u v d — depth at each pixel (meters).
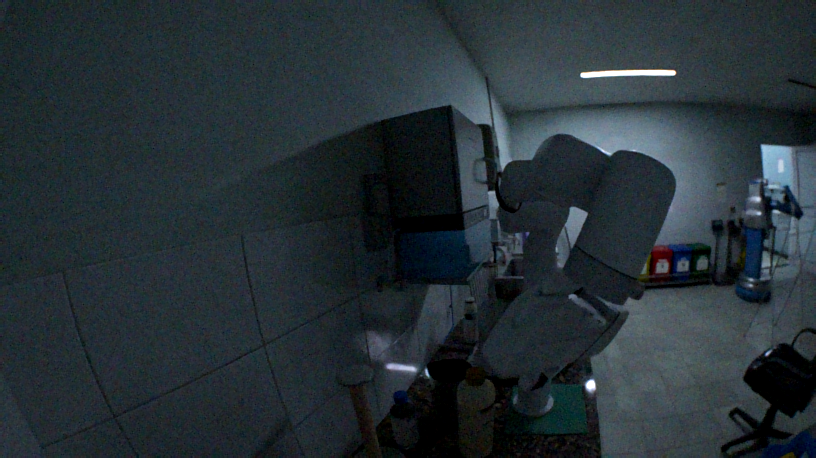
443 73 1.453
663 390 1.431
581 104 3.638
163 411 0.258
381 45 0.873
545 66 2.409
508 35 1.854
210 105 0.375
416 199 0.838
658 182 0.186
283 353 0.490
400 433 0.616
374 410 0.736
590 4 1.306
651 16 1.240
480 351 1.095
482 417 0.545
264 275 0.472
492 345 0.233
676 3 0.991
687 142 2.991
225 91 0.398
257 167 0.471
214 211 0.392
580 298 0.284
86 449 0.123
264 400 0.430
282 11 0.489
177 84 0.314
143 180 0.281
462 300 1.513
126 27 0.209
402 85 1.004
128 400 0.214
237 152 0.431
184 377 0.305
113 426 0.178
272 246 0.492
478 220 0.942
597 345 0.285
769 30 0.641
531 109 3.991
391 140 0.847
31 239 0.125
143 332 0.262
